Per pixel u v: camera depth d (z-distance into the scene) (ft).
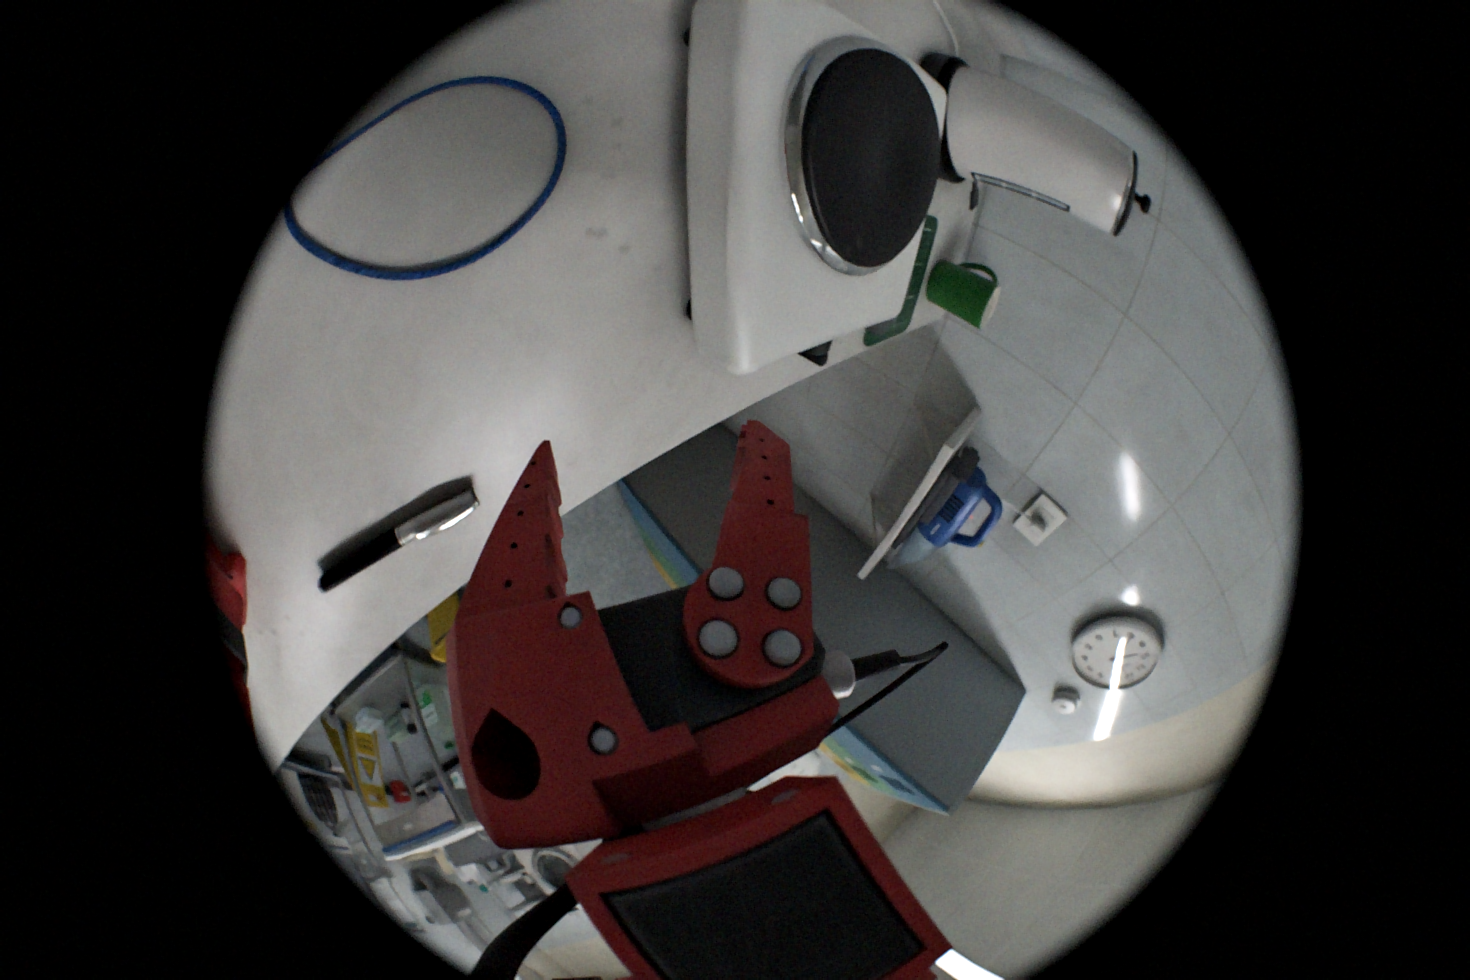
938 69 0.276
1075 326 1.093
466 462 0.472
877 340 1.264
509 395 0.472
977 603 2.724
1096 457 1.324
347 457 0.262
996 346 1.577
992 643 2.755
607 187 0.344
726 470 4.233
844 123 0.269
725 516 0.213
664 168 0.371
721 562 0.188
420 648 3.309
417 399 0.338
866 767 2.929
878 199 0.426
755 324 0.516
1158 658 1.008
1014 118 0.280
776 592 0.176
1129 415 1.026
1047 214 0.833
